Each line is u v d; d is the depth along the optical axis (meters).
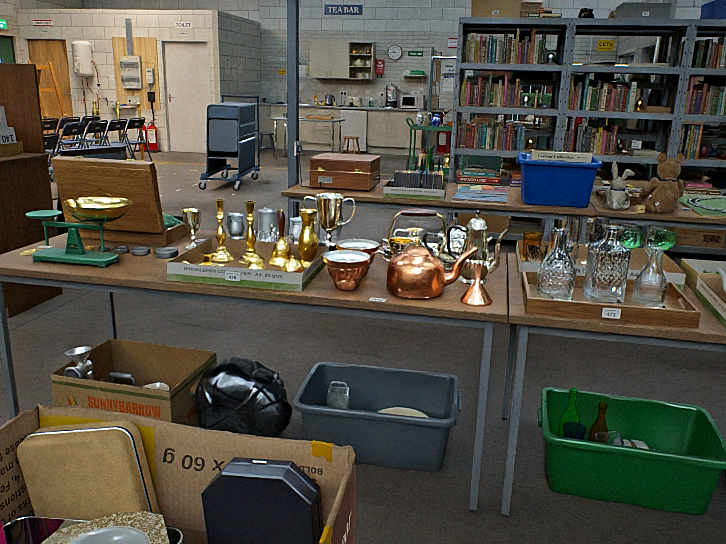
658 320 1.835
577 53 12.391
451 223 6.056
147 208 2.462
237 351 3.350
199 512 0.768
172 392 2.410
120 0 13.916
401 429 2.290
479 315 1.904
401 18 12.860
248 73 13.081
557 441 2.146
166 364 2.826
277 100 13.808
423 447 2.311
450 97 13.084
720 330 1.813
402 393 2.640
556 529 2.066
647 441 2.452
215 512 0.717
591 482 2.191
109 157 4.473
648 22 5.020
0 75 3.808
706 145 5.513
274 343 3.467
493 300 2.012
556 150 5.411
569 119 5.477
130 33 11.809
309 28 13.275
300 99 13.632
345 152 11.705
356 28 13.087
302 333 3.616
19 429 0.744
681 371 3.267
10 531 0.725
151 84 12.046
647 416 2.437
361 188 3.974
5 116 3.708
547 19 5.157
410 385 2.629
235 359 2.445
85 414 0.766
